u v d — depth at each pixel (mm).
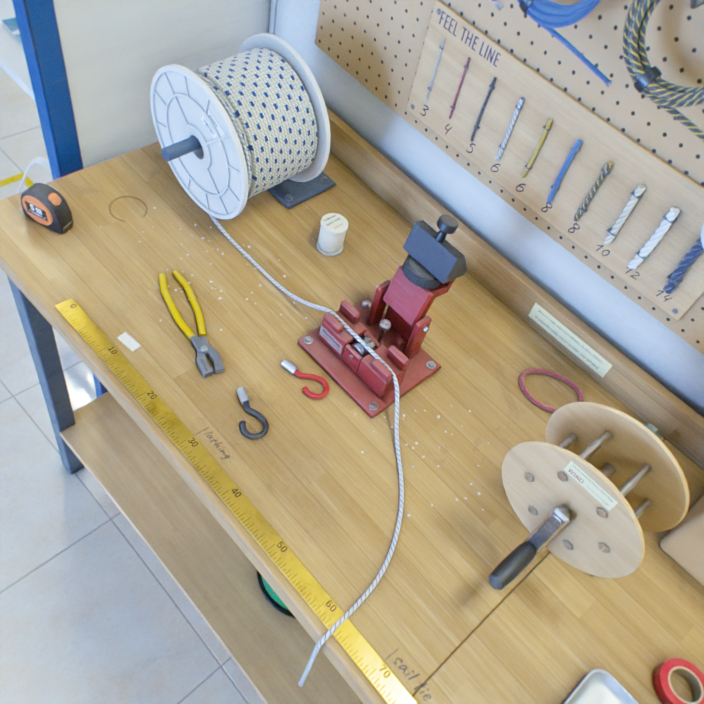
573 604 1049
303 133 1227
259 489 1066
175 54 1397
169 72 1175
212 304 1241
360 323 1258
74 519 1900
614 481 981
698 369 1164
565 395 1254
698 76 942
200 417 1117
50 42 1212
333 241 1320
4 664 1702
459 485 1123
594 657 1013
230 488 1058
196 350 1184
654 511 956
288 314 1256
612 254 1139
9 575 1805
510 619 1021
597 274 1210
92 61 1291
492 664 984
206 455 1081
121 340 1172
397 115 1366
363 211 1428
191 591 1628
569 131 1093
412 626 993
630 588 1077
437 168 1354
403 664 965
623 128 1039
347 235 1385
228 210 1251
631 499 975
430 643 985
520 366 1274
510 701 963
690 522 1055
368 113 1419
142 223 1317
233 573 1663
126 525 1911
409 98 1288
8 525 1869
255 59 1209
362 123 1444
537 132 1132
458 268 1103
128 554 1871
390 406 1184
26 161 2566
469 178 1310
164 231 1315
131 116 1422
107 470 1753
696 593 1091
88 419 1819
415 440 1155
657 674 1003
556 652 1008
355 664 955
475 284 1367
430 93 1248
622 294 1195
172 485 1756
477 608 1022
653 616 1060
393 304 1182
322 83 1475
